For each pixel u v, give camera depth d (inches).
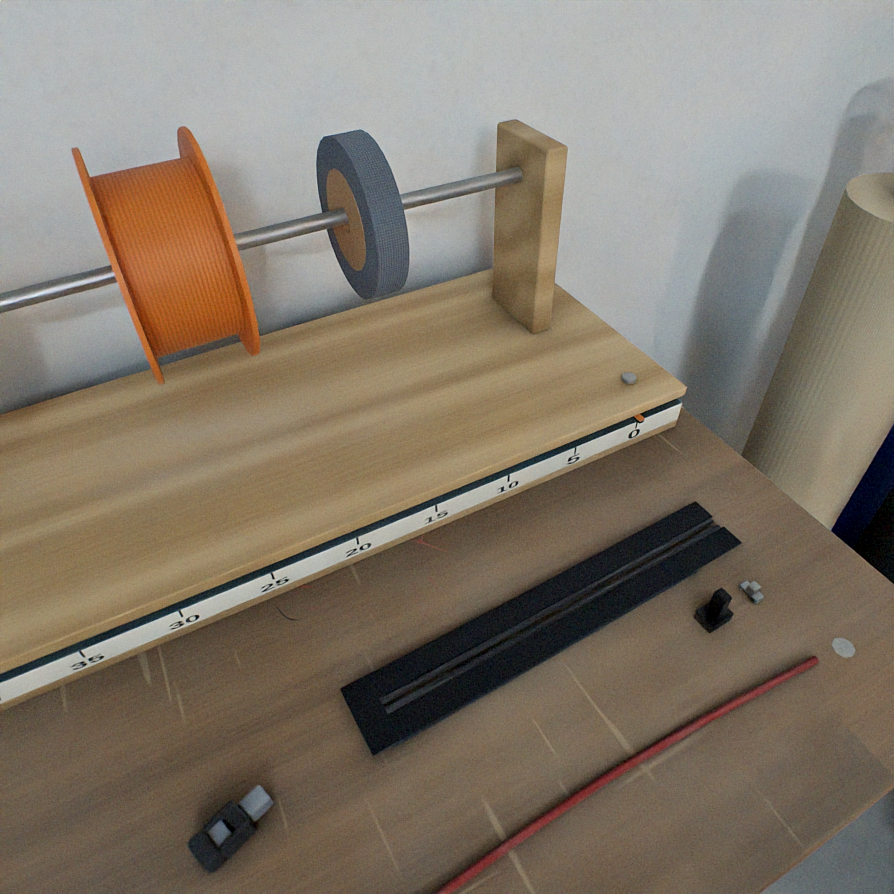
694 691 12.91
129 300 11.87
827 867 39.96
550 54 19.86
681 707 12.69
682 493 16.65
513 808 11.45
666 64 22.03
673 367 33.38
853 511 29.76
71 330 18.13
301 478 15.32
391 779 11.84
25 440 16.42
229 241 12.30
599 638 13.80
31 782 11.83
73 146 15.49
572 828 11.19
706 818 11.25
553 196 16.52
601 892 10.49
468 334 19.35
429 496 15.09
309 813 11.44
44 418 17.01
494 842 11.06
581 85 21.02
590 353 18.59
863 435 22.19
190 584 13.25
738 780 11.68
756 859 10.76
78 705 12.89
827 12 23.91
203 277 12.82
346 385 17.75
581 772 11.86
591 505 16.43
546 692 12.97
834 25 24.46
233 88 16.38
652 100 22.68
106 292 17.96
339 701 12.92
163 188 12.55
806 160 28.50
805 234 31.83
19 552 13.88
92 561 13.69
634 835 11.09
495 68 19.32
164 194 12.49
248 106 16.81
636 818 11.28
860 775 11.66
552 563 15.20
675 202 26.27
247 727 12.56
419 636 13.92
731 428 40.52
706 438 18.07
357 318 20.07
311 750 12.23
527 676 13.23
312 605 14.50
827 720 12.41
